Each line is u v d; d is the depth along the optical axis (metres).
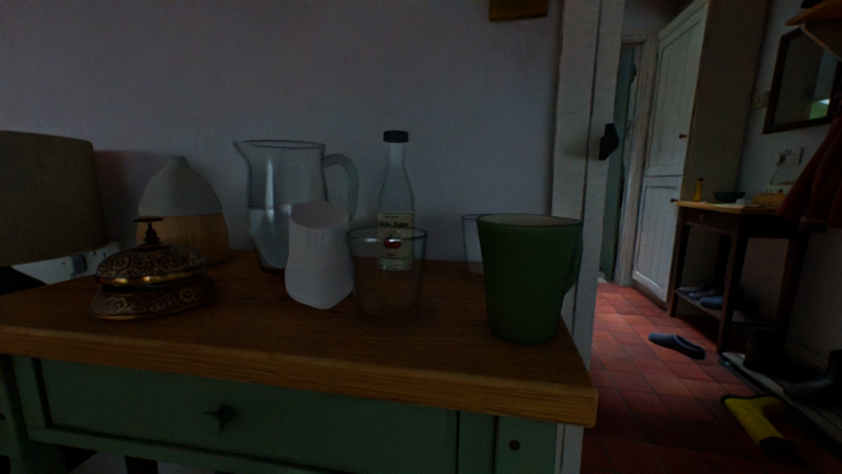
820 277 1.637
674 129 2.386
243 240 0.674
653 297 2.646
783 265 1.838
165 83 0.646
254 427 0.318
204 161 0.660
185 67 0.633
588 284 0.550
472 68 0.541
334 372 0.259
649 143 2.745
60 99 0.696
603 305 2.551
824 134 1.650
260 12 0.589
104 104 0.679
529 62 0.524
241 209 0.663
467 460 0.282
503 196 0.566
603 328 2.158
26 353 0.316
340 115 0.593
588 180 0.524
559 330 0.313
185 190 0.679
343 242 0.346
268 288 0.425
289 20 0.582
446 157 0.572
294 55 0.590
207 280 0.387
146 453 0.350
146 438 0.350
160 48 0.636
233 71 0.616
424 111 0.566
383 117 0.580
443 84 0.553
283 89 0.604
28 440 0.380
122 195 0.709
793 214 1.460
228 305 0.368
